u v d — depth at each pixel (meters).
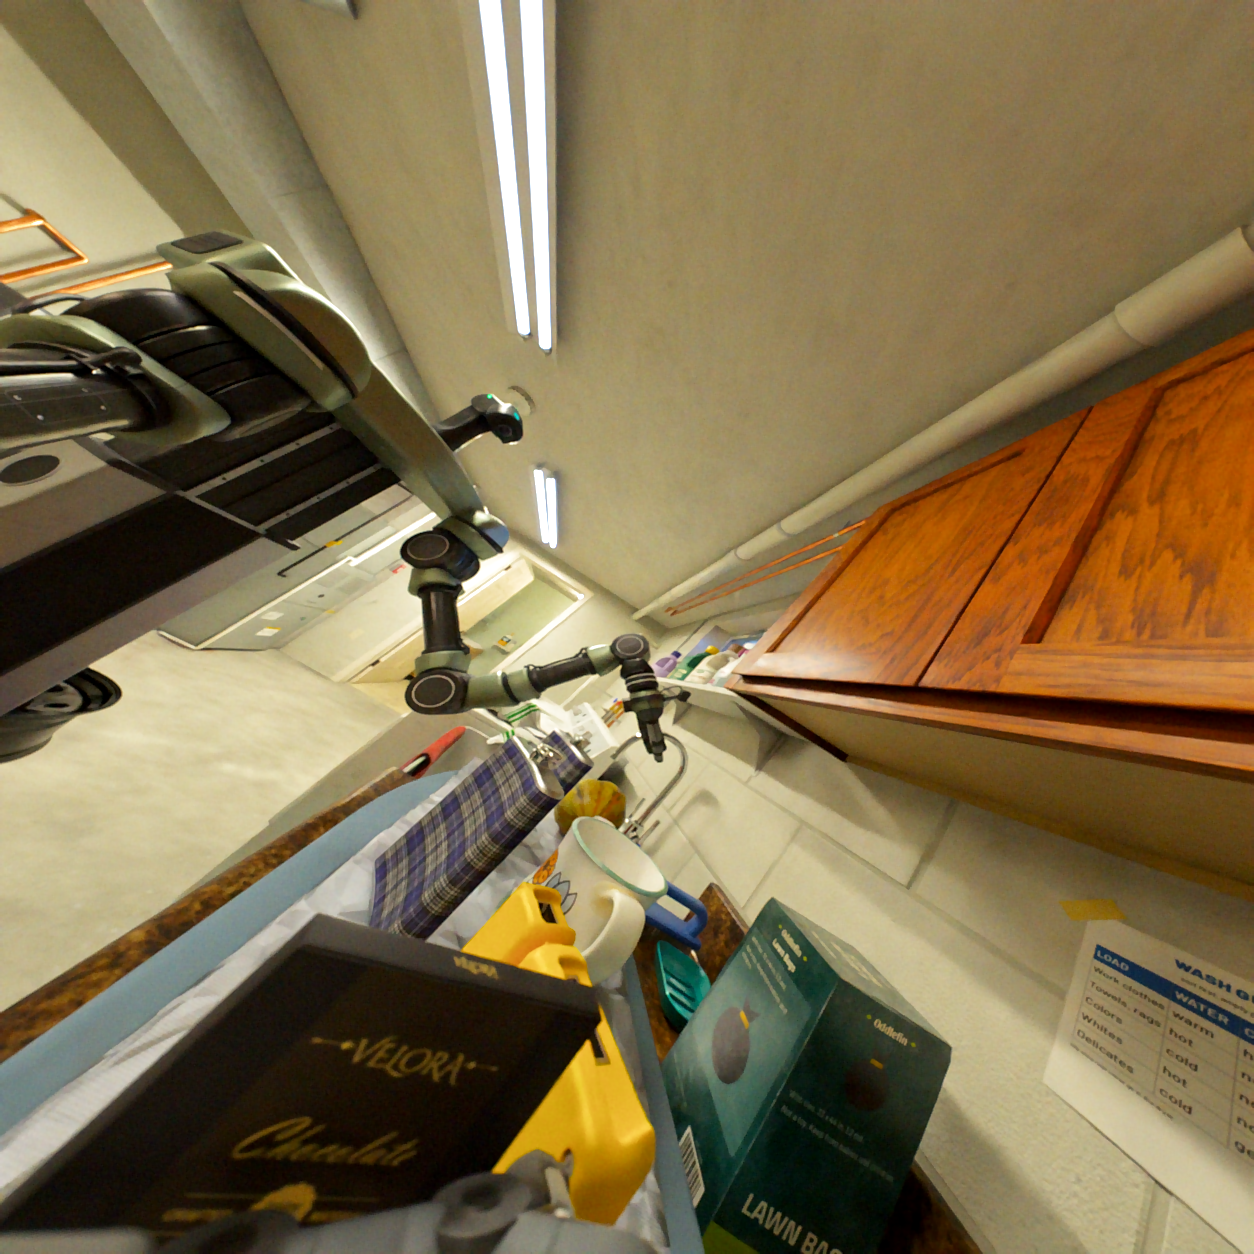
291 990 0.066
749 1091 0.268
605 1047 0.117
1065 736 0.219
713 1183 0.243
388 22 0.679
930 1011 0.354
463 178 0.855
